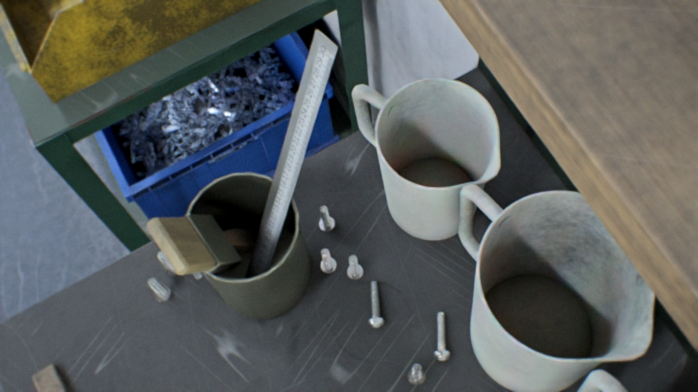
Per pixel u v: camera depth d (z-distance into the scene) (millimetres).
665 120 238
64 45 1012
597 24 252
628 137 237
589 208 683
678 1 254
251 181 774
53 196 1816
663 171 232
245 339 832
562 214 707
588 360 618
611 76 245
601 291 767
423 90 779
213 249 708
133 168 1684
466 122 809
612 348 690
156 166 1657
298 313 840
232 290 753
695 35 249
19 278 1745
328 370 816
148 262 870
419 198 749
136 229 1381
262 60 1765
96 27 1016
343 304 841
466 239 790
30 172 1842
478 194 692
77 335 843
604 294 763
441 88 776
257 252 799
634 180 232
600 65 247
